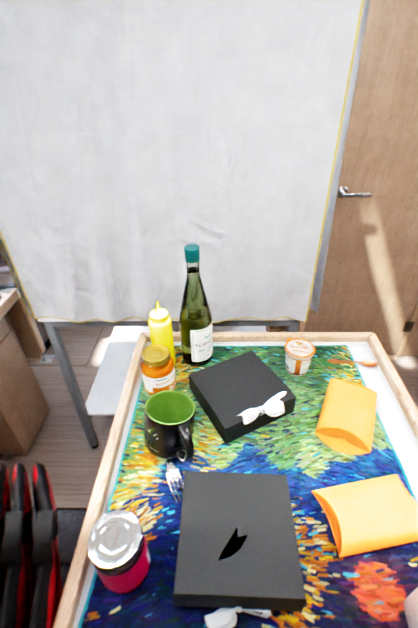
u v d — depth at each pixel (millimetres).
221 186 913
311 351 791
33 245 1048
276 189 927
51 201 947
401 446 672
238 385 733
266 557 465
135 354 870
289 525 498
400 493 566
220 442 685
